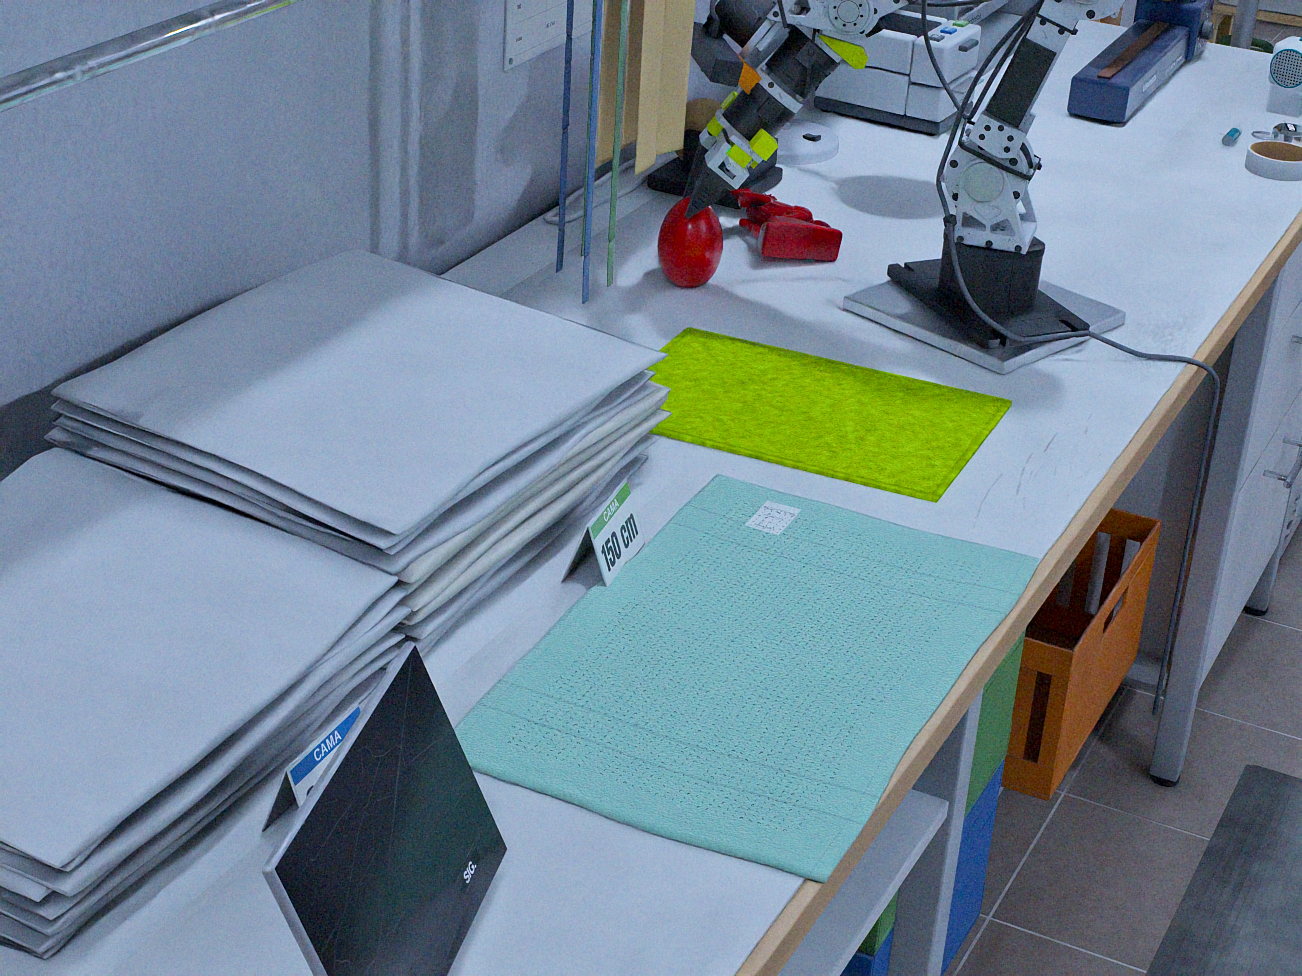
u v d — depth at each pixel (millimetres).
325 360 1822
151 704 1448
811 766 1576
